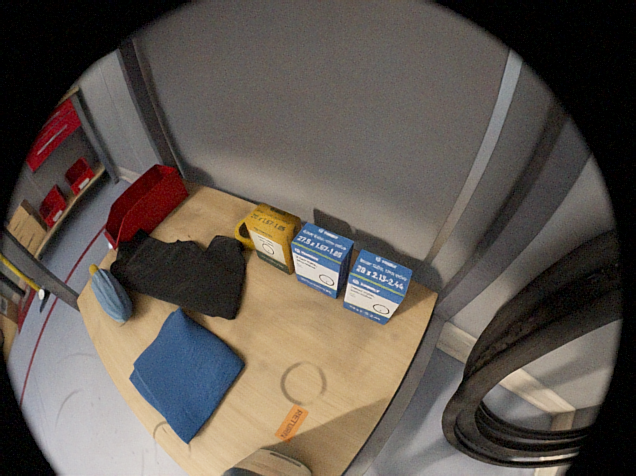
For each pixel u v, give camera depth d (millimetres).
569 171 76
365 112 229
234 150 425
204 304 377
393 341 355
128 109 434
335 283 346
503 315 240
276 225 335
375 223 392
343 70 186
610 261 72
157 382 315
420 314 373
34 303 687
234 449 284
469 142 179
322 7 102
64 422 401
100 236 846
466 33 64
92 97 418
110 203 982
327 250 310
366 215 389
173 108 372
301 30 144
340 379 333
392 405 324
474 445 409
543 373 337
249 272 424
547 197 115
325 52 169
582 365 209
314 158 345
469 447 397
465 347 486
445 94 148
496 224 212
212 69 242
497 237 199
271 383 334
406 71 149
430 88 153
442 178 244
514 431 362
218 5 105
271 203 522
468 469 375
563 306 134
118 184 1084
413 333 359
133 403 308
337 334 365
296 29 144
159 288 397
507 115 116
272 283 411
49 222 703
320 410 313
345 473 276
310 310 386
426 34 92
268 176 446
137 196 505
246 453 281
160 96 342
